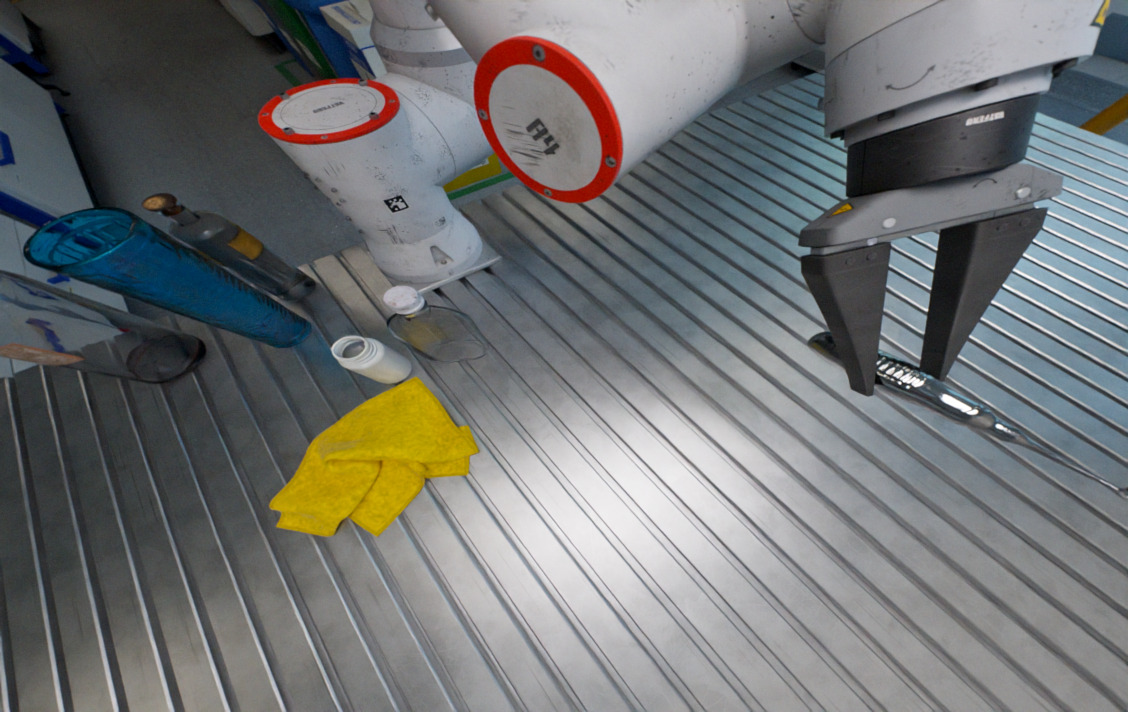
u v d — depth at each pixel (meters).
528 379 0.420
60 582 0.342
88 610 0.331
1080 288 0.451
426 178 0.361
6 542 0.359
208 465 0.387
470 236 0.467
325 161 0.303
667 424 0.391
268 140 1.793
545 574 0.332
